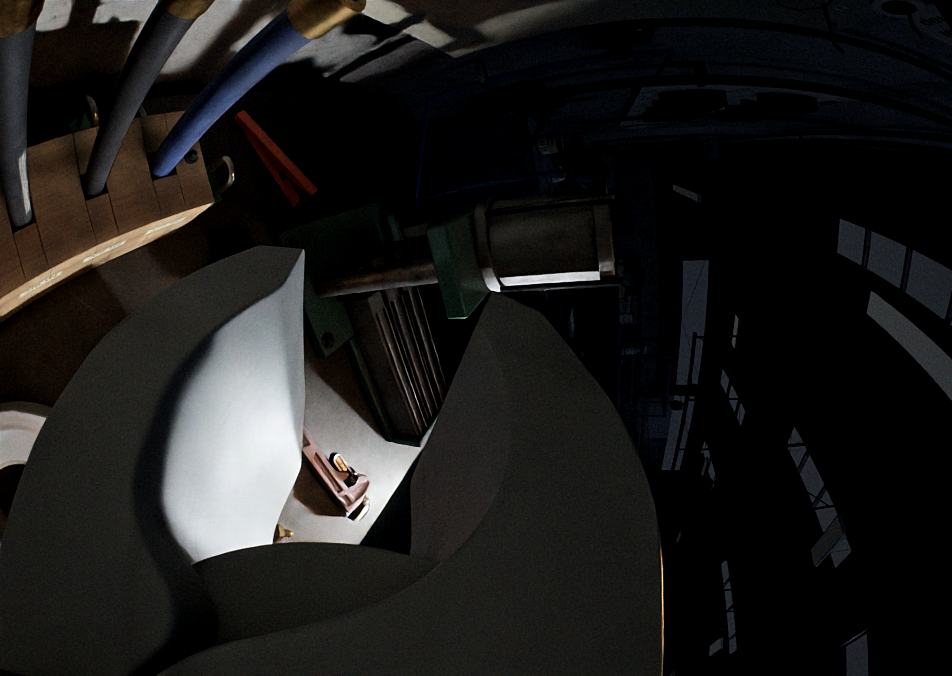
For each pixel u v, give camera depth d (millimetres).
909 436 2473
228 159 236
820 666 2810
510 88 791
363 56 402
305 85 437
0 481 83
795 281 7867
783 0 151
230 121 304
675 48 476
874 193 3504
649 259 11543
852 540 3933
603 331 3245
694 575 15306
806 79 473
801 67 402
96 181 118
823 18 143
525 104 821
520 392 50
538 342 68
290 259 68
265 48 101
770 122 1483
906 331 729
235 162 322
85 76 122
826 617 3701
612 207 11202
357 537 507
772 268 9365
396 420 573
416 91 664
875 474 3730
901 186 2592
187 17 53
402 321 544
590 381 62
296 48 107
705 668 9764
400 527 1989
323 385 470
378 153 575
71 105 138
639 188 10480
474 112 1045
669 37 421
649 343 13079
